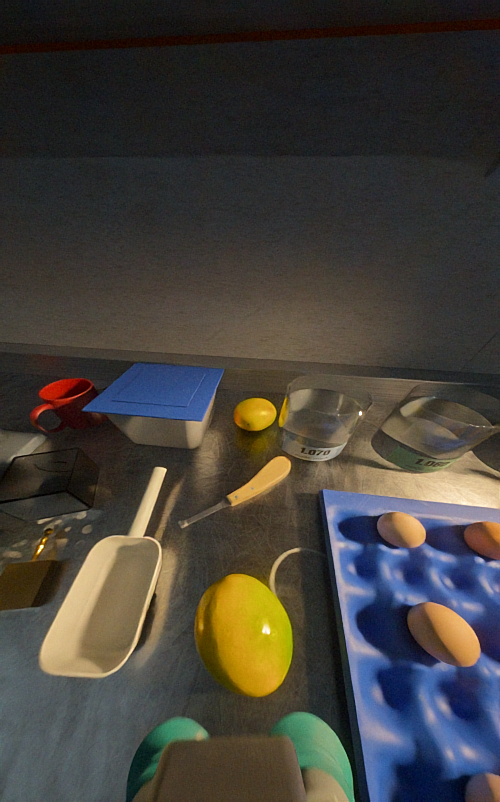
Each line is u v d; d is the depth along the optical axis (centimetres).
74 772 16.6
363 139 29.4
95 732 17.9
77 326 56.1
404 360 52.6
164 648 21.6
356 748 16.6
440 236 35.6
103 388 56.0
